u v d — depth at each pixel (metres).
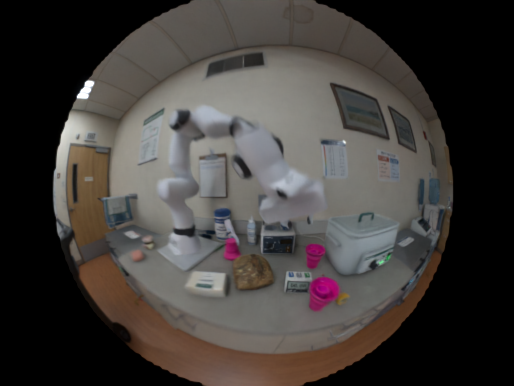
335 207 0.669
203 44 0.477
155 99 0.839
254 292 0.286
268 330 0.146
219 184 0.761
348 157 0.622
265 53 0.604
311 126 0.648
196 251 0.494
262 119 0.695
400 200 0.528
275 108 0.673
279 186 0.227
